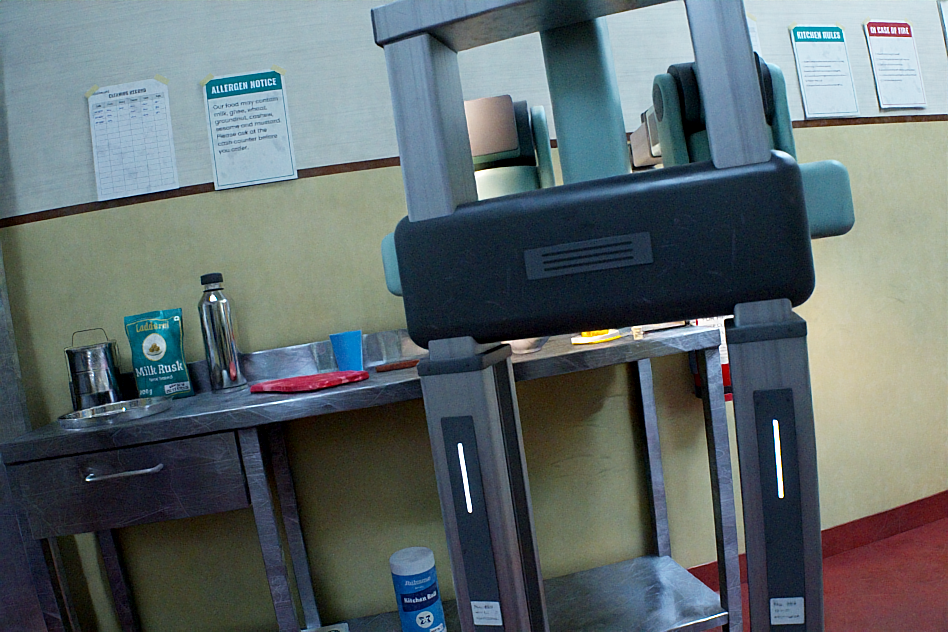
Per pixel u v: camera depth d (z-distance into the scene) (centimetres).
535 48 183.0
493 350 84.4
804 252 68.2
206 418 129.6
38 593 126.9
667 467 195.0
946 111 207.5
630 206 73.0
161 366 160.4
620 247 73.8
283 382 147.7
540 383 187.4
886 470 208.7
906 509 210.6
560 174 185.8
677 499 196.0
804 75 196.8
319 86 174.0
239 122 170.6
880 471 208.3
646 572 182.4
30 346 164.5
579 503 191.0
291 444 177.1
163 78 166.6
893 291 206.0
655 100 95.2
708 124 69.9
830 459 204.5
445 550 185.2
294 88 173.0
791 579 70.4
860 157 201.9
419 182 81.3
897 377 207.7
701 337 145.9
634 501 193.7
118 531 170.3
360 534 181.1
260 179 172.1
